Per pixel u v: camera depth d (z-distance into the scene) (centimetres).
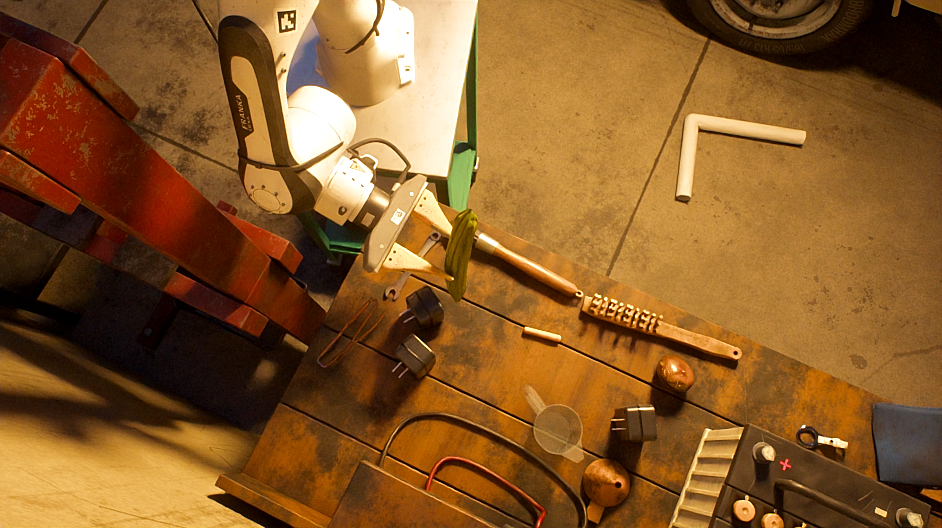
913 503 84.0
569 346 107.6
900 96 211.2
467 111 166.4
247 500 93.7
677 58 216.2
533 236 201.5
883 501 84.1
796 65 214.7
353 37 105.5
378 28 108.3
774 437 86.4
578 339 107.7
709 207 202.9
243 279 110.7
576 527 100.4
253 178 78.3
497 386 106.0
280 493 101.3
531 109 212.4
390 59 115.9
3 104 56.4
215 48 220.3
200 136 212.1
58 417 99.0
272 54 67.3
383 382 106.5
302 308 144.2
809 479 85.0
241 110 72.1
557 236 201.4
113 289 199.7
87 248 118.6
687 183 200.3
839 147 207.1
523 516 101.0
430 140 120.9
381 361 107.4
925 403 186.8
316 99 83.2
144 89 216.8
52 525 59.8
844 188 203.7
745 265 198.0
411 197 96.7
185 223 87.3
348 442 104.2
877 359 190.2
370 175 94.3
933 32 216.9
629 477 102.1
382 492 59.3
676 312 108.6
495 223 202.8
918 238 199.2
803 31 198.1
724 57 216.0
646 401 105.0
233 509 95.3
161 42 221.2
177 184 81.9
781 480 83.4
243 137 74.9
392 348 107.9
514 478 102.4
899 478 99.9
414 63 125.1
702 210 202.7
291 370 192.4
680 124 210.1
